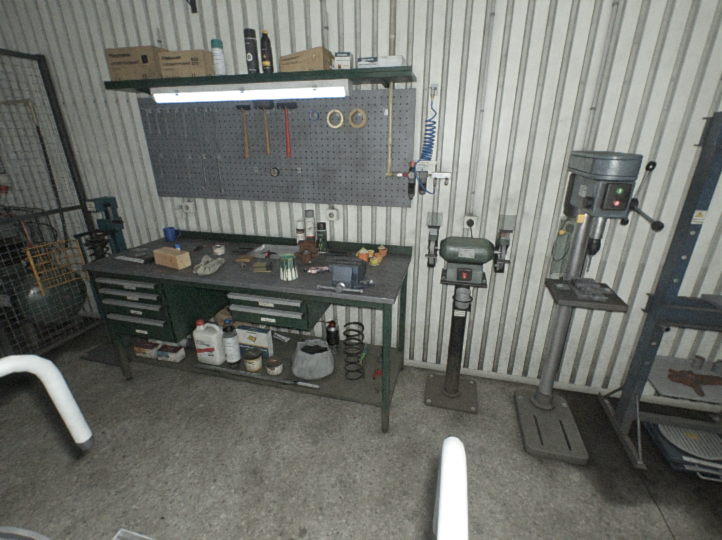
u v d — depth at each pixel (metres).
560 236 2.044
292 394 2.343
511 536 1.509
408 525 1.553
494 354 2.422
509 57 1.802
